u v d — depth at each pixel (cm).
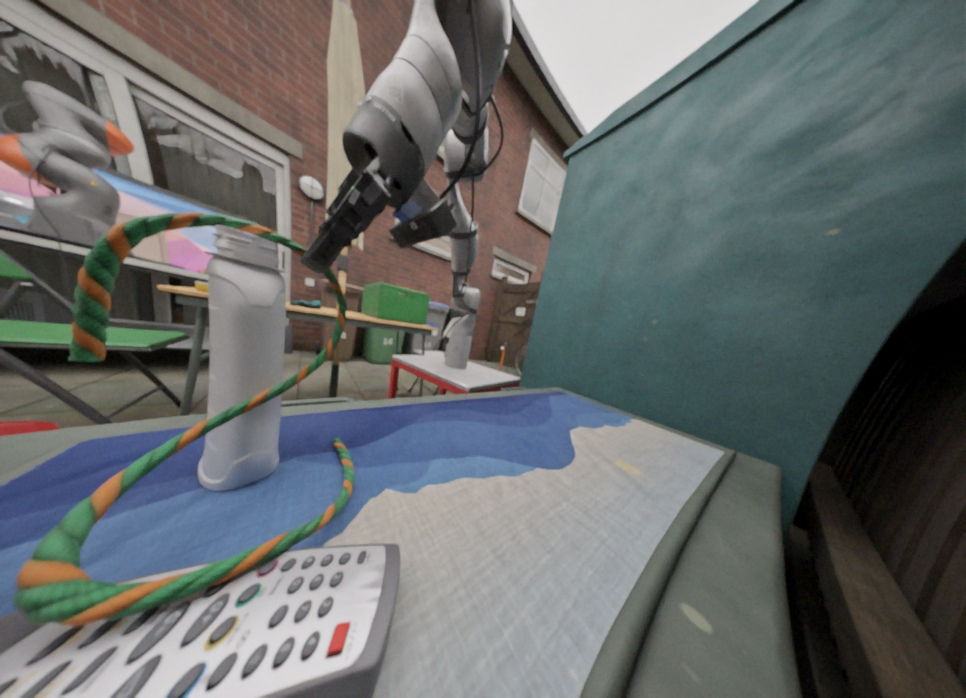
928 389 68.5
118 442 26.0
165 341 114.7
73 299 199.8
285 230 292.9
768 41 65.4
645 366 75.1
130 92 232.7
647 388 74.4
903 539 53.1
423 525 20.1
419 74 23.8
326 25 281.1
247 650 11.5
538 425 46.5
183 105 242.3
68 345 96.9
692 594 21.1
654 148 78.3
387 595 13.4
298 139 279.0
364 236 333.8
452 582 16.4
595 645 15.2
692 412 66.6
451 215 26.1
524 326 435.5
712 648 18.2
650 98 80.1
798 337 55.9
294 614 12.5
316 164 290.5
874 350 51.1
